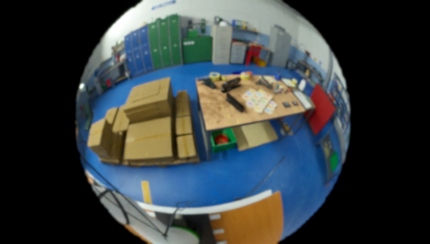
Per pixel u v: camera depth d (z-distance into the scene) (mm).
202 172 1317
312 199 725
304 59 3031
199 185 1207
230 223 312
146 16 1423
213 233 258
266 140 1578
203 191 1159
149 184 1127
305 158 1346
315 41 1466
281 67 3694
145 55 2377
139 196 966
